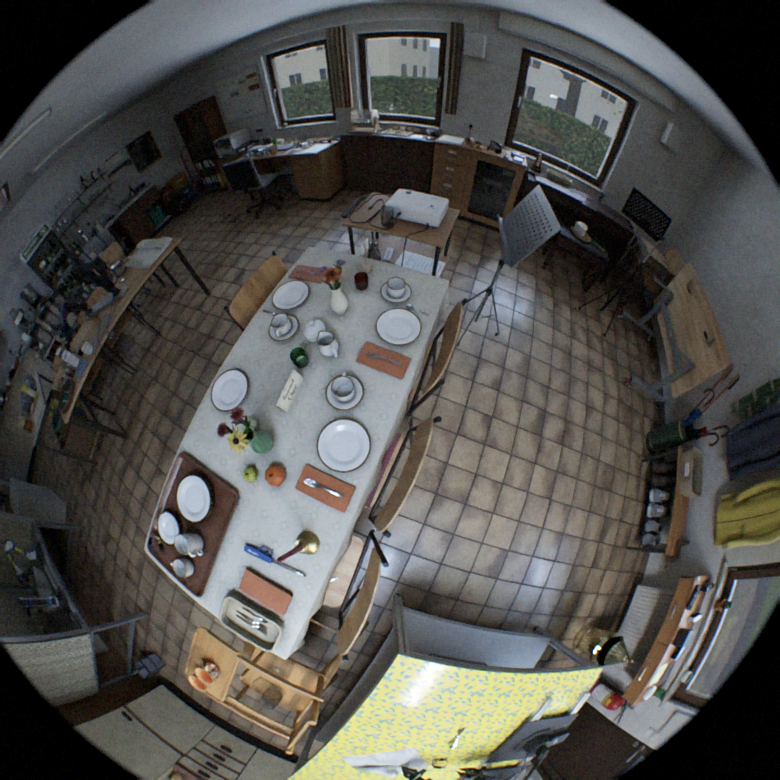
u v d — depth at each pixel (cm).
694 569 54.1
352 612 77.0
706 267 88.0
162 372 193.0
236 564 75.7
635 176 115.7
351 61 125.7
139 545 135.2
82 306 120.2
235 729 64.9
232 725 68.3
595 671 43.2
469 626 102.9
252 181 217.6
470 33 59.4
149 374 193.3
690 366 104.7
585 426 162.3
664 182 91.9
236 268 235.1
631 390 170.7
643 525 125.8
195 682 44.0
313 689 64.2
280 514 83.2
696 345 100.2
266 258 237.0
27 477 136.1
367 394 98.6
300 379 100.2
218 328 206.0
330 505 83.5
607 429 159.9
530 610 117.3
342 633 71.1
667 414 147.0
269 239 250.0
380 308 113.0
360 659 111.7
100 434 161.9
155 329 202.8
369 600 67.6
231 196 315.1
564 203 172.4
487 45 71.4
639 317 202.3
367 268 118.6
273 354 106.6
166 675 83.5
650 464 144.2
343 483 86.2
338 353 105.4
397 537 144.1
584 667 49.4
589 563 123.8
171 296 230.2
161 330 212.2
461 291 209.5
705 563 46.5
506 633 97.5
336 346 101.0
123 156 164.6
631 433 156.6
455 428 167.4
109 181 172.8
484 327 195.3
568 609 112.2
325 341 104.8
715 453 75.8
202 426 95.8
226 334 203.0
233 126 225.1
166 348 202.8
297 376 98.6
